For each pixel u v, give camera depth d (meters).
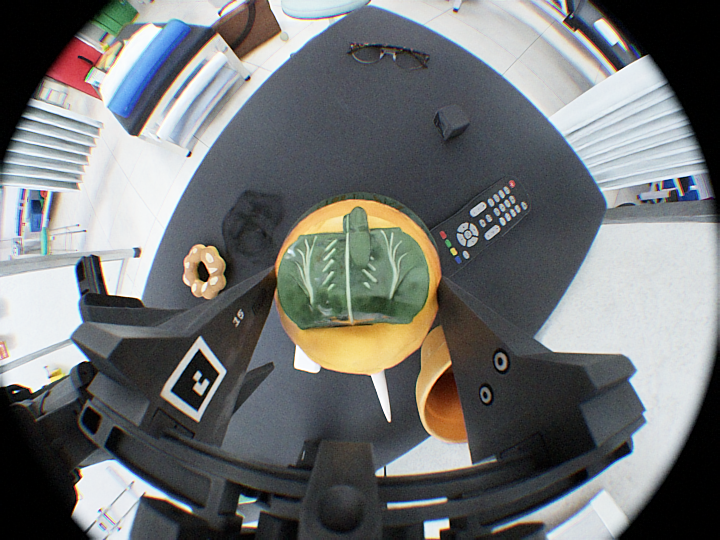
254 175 0.295
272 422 0.362
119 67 0.384
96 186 1.095
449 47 0.232
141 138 0.619
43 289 0.417
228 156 0.293
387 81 0.257
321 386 0.338
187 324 0.054
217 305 0.066
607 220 0.322
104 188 1.087
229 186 0.301
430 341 0.270
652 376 0.105
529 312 0.291
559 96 0.739
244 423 0.372
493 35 0.712
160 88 0.515
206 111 0.850
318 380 0.336
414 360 0.317
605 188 0.300
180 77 0.556
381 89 0.260
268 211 0.302
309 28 0.815
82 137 0.611
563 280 0.278
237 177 0.298
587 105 0.206
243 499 0.327
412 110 0.263
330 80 0.262
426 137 0.268
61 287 0.547
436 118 0.245
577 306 0.327
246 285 0.081
